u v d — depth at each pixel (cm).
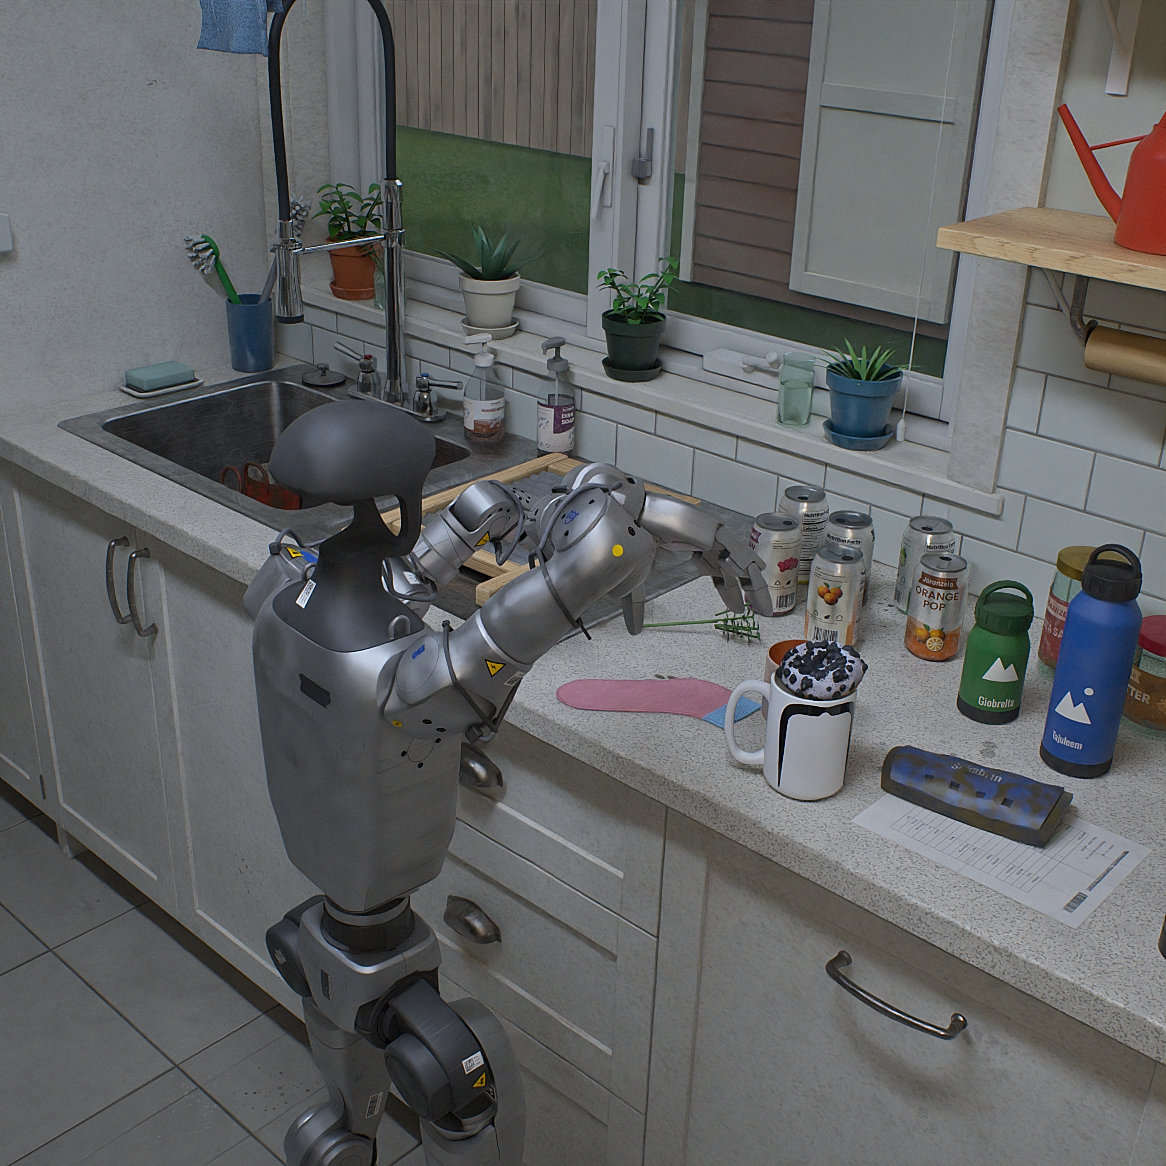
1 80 225.9
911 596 171.5
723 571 140.9
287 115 258.5
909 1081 142.0
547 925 175.9
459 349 243.5
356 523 132.5
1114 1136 126.8
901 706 162.2
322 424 121.1
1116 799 146.1
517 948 181.8
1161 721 155.5
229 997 246.6
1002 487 181.8
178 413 252.6
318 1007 161.5
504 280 235.5
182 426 253.9
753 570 135.7
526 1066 187.0
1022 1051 131.2
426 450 124.8
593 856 165.6
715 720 157.7
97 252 247.4
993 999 130.7
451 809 135.8
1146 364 152.7
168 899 248.8
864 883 133.5
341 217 261.0
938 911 128.8
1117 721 147.7
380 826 129.9
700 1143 167.9
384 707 124.5
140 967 252.8
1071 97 162.2
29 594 251.6
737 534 205.3
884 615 183.4
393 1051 141.0
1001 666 155.8
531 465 220.1
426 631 128.8
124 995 246.1
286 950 154.6
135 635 227.6
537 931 177.7
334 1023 146.9
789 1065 153.4
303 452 120.2
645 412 219.9
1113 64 157.3
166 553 212.7
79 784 262.8
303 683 128.3
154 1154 215.0
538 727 159.8
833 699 146.6
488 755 173.9
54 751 265.5
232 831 226.2
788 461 203.9
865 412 192.8
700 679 166.6
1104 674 144.2
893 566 196.8
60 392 250.4
